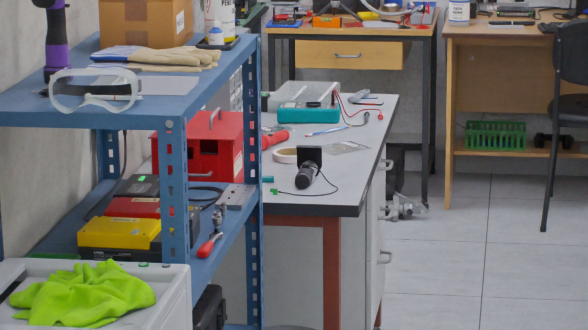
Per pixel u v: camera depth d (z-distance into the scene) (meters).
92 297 2.399
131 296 2.424
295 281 4.276
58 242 2.997
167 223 2.603
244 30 4.261
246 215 3.227
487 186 6.389
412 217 5.969
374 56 5.940
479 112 6.538
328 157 3.885
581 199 6.184
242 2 6.344
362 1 6.167
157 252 2.797
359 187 3.609
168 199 2.591
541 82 6.366
